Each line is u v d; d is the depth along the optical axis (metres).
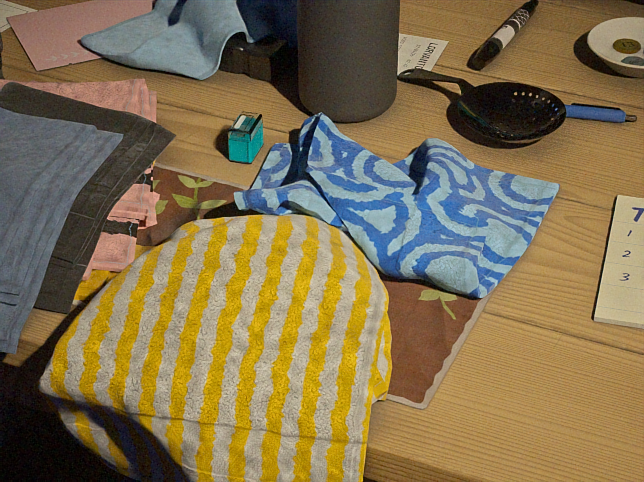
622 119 1.183
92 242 1.022
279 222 0.975
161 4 1.338
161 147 1.111
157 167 1.138
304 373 0.903
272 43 1.248
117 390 0.905
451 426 0.903
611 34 1.281
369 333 0.920
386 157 1.150
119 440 0.944
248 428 0.894
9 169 1.046
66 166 1.053
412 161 1.133
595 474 0.869
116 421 0.932
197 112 1.207
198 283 0.927
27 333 0.978
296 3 1.273
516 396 0.924
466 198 1.058
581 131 1.179
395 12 1.151
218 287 0.925
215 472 0.900
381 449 0.889
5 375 1.103
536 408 0.915
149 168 1.093
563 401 0.920
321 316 0.929
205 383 0.898
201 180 1.123
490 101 1.199
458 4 1.360
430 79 1.220
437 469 0.877
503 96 1.200
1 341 0.976
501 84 1.202
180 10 1.320
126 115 1.111
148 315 0.922
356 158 1.105
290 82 1.245
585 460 0.878
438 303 0.999
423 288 1.013
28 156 1.061
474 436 0.895
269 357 0.908
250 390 0.898
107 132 1.094
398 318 0.987
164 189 1.114
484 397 0.924
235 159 1.145
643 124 1.187
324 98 1.175
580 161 1.143
